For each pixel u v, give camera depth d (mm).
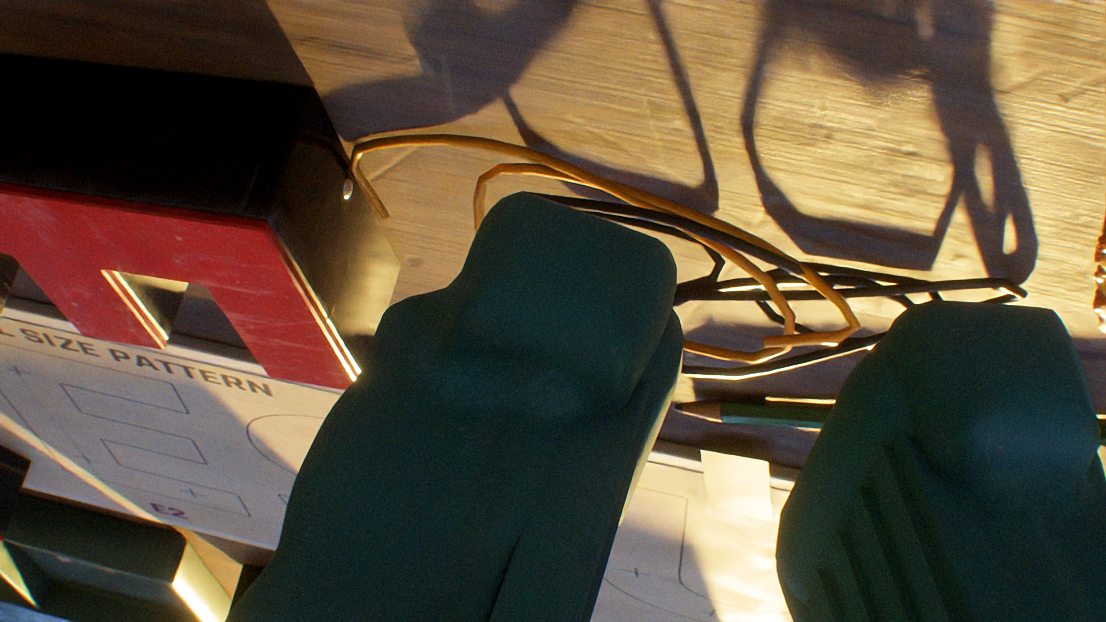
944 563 123
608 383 122
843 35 340
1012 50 330
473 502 115
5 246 442
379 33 382
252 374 587
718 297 411
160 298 475
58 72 425
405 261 487
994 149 363
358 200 449
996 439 126
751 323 468
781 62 354
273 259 407
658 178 410
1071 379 129
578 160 412
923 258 413
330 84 408
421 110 408
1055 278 405
